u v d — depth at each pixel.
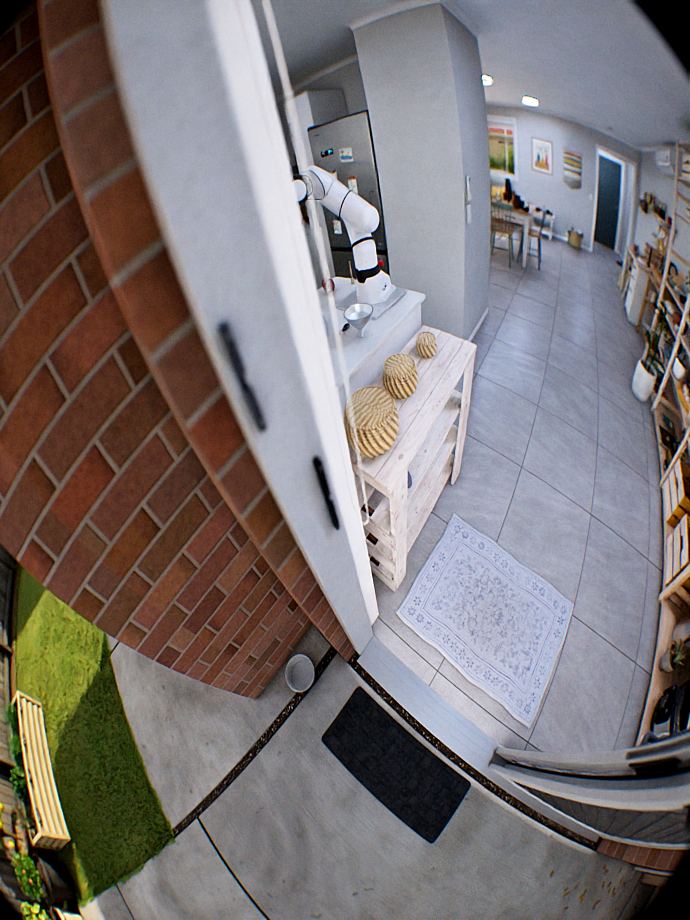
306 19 0.841
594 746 0.595
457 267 1.856
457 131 1.190
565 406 1.725
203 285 0.253
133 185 0.174
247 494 0.447
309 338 0.436
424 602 1.331
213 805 0.913
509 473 1.587
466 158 1.347
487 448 1.734
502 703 0.937
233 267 0.270
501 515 1.460
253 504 0.464
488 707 0.960
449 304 2.107
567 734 0.713
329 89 2.028
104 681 1.371
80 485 0.409
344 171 2.009
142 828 0.781
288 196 0.312
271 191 0.292
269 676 1.262
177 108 0.147
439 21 0.680
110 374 0.408
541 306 2.554
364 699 1.142
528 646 1.033
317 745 1.065
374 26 0.918
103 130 0.119
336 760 1.010
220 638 0.889
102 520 0.467
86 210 0.169
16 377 0.247
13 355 0.232
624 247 3.087
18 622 1.806
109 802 0.835
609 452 1.385
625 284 2.396
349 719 1.104
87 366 0.365
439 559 1.430
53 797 0.646
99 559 0.477
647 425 1.331
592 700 0.730
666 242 1.119
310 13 0.778
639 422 1.382
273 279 0.314
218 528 0.742
